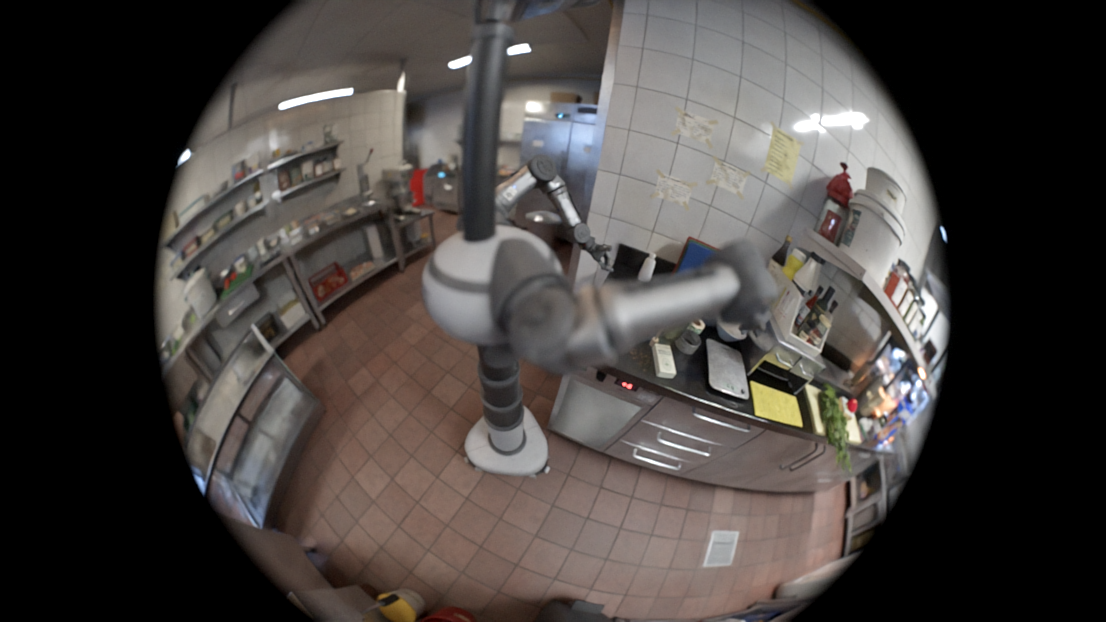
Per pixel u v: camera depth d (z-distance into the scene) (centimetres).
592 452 116.6
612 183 87.9
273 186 79.7
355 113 124.3
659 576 49.6
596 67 191.9
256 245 81.8
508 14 14.5
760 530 52.6
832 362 61.9
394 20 47.7
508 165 365.8
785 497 64.7
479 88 18.3
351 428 94.9
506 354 43.9
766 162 50.8
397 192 218.4
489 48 14.7
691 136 61.9
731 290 19.0
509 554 63.9
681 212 81.1
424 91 290.7
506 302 26.9
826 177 35.2
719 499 83.4
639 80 56.8
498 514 81.7
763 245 68.5
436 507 76.9
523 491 94.5
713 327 76.6
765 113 39.4
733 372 56.7
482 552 62.3
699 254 75.0
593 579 53.5
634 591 44.0
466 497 86.0
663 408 65.3
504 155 358.7
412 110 361.4
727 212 71.0
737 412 47.0
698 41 33.9
